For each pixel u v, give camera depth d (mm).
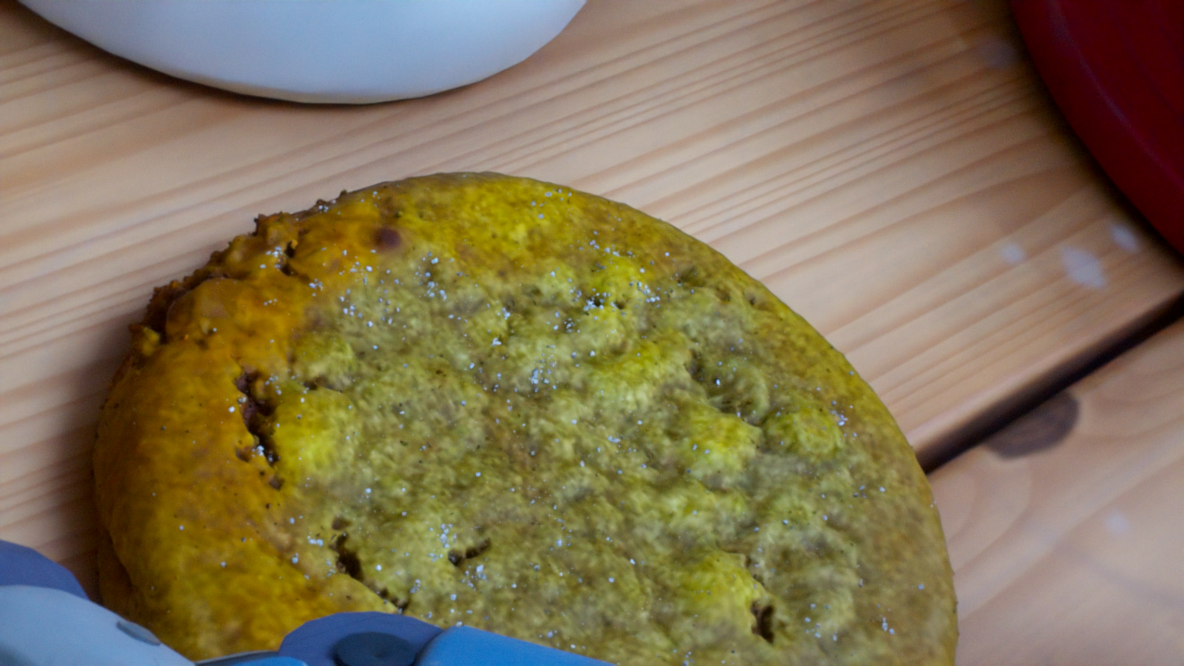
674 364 183
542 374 177
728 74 227
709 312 188
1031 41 247
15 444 166
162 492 155
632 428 178
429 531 162
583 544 168
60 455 167
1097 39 245
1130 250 235
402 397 169
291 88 195
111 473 159
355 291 173
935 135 234
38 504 163
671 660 164
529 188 189
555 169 208
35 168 183
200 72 192
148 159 189
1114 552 205
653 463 177
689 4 232
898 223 223
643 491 174
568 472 172
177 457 157
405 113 205
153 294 171
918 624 175
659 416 180
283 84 194
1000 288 223
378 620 124
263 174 193
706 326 187
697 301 188
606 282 184
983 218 229
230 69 192
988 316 219
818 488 180
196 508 155
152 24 188
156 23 188
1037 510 204
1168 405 221
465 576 162
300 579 155
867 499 182
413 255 178
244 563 154
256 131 196
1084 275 229
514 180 190
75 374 172
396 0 188
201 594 150
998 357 216
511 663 118
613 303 184
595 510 170
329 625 123
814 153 225
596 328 182
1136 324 232
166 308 170
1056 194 236
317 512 160
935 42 245
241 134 195
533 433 173
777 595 173
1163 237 239
